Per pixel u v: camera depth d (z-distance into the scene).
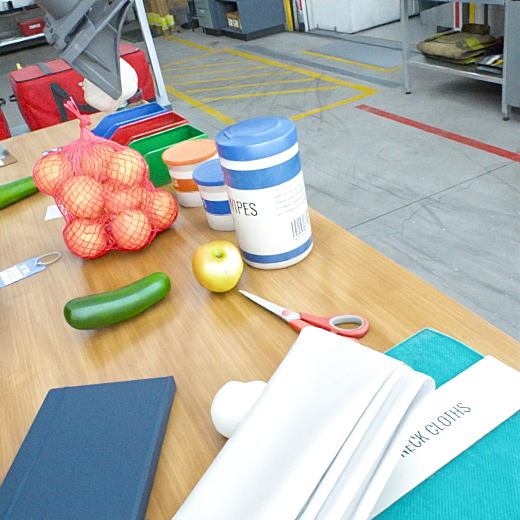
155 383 0.663
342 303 0.764
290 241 0.839
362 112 4.075
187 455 0.590
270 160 0.774
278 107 4.508
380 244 2.543
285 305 0.781
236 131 0.797
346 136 3.730
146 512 0.541
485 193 2.776
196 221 1.045
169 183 1.220
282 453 0.441
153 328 0.787
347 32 6.334
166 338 0.763
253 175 0.782
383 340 0.688
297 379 0.480
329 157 3.480
